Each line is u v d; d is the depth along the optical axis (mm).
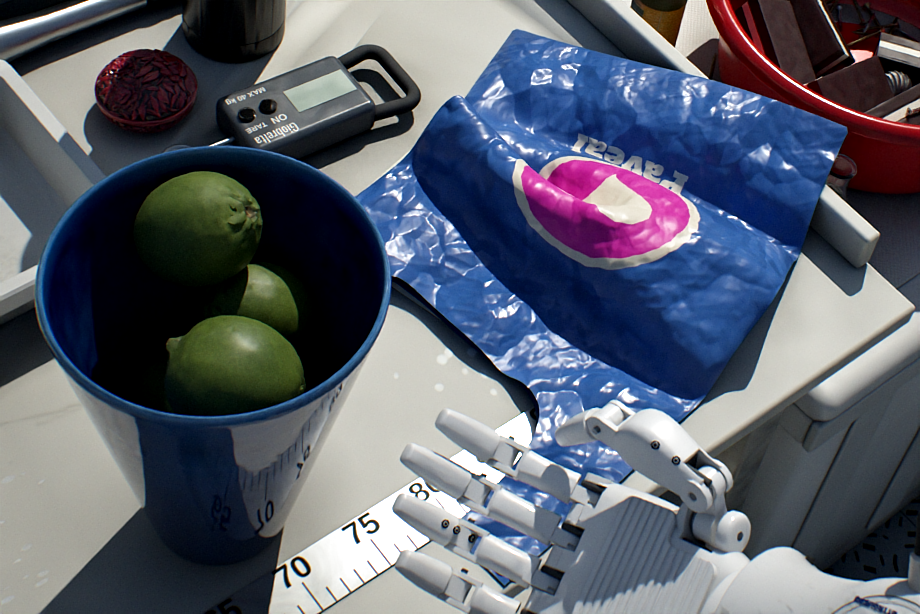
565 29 1362
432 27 1339
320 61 1251
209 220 858
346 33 1319
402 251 1156
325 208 906
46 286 828
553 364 1118
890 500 2003
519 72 1296
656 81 1284
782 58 1695
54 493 1002
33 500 997
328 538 1007
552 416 1078
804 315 1189
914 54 1748
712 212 1194
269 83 1227
